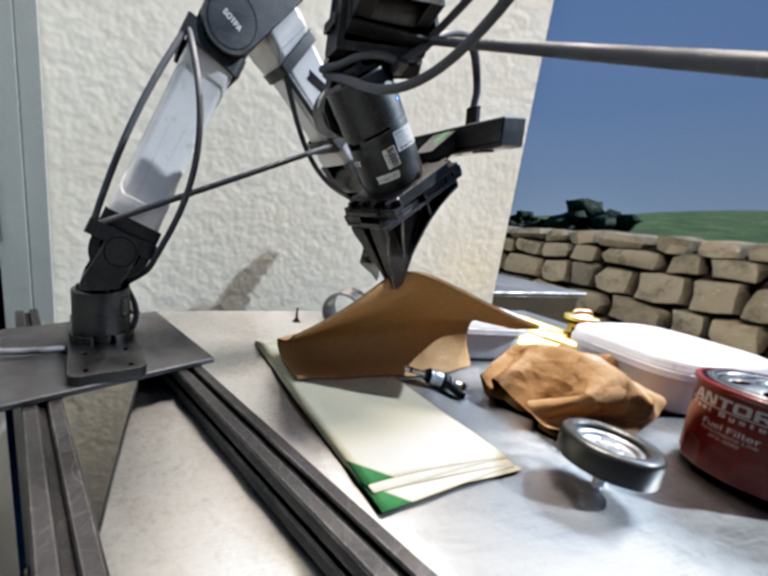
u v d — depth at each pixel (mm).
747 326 1750
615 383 335
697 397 310
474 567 207
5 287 619
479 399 407
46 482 210
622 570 211
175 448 291
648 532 240
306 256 741
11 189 590
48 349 362
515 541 226
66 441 246
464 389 423
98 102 597
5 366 335
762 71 104
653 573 211
